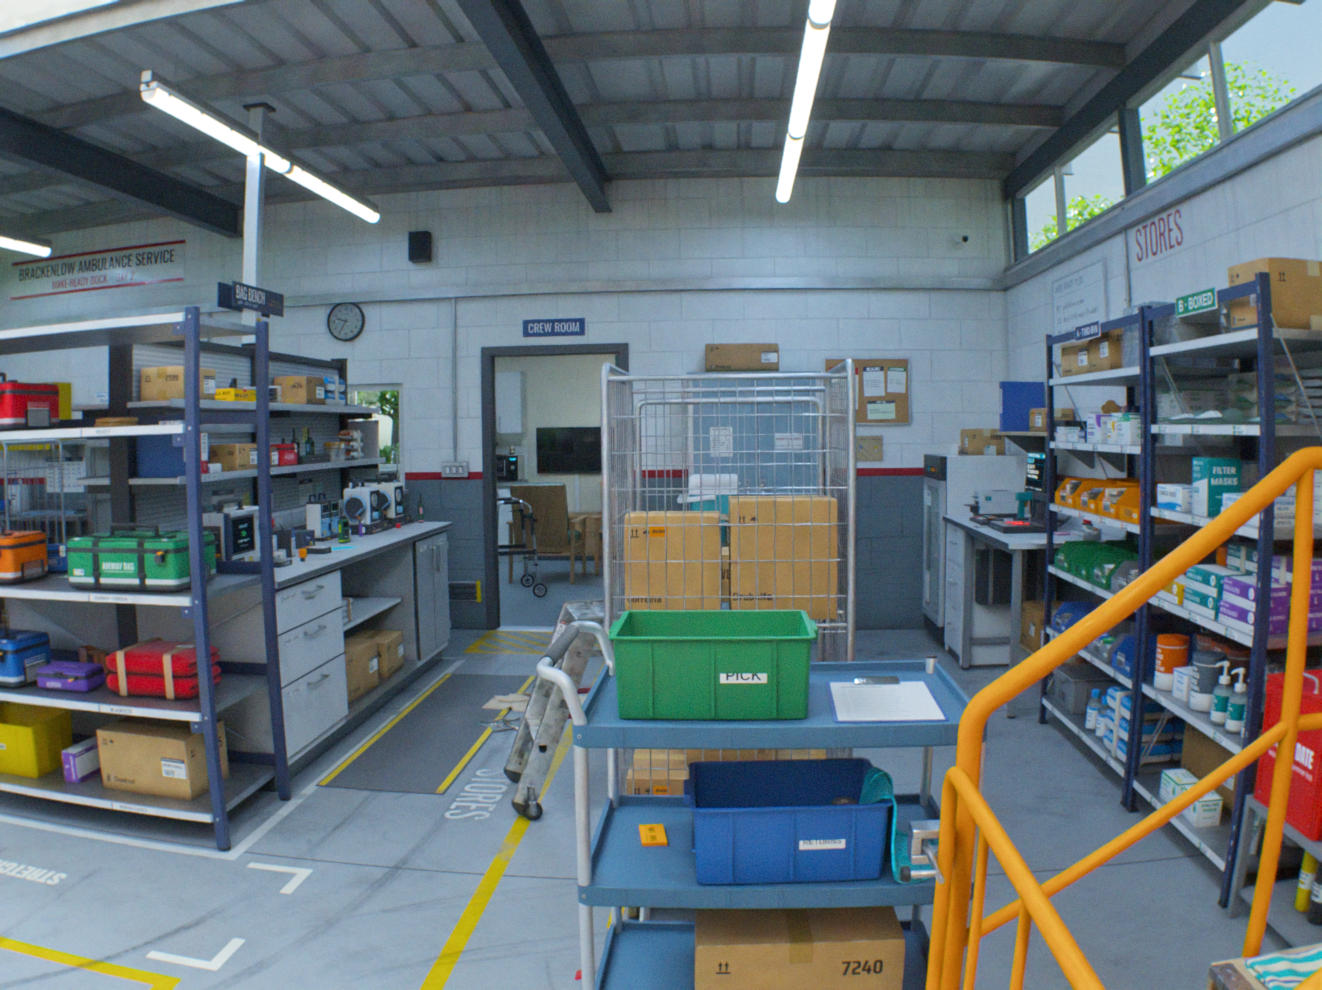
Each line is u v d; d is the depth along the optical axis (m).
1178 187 3.842
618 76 5.335
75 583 3.310
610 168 6.980
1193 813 2.956
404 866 3.251
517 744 4.115
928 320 7.065
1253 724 2.560
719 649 1.934
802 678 1.926
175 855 3.198
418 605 5.779
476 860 3.323
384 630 5.641
